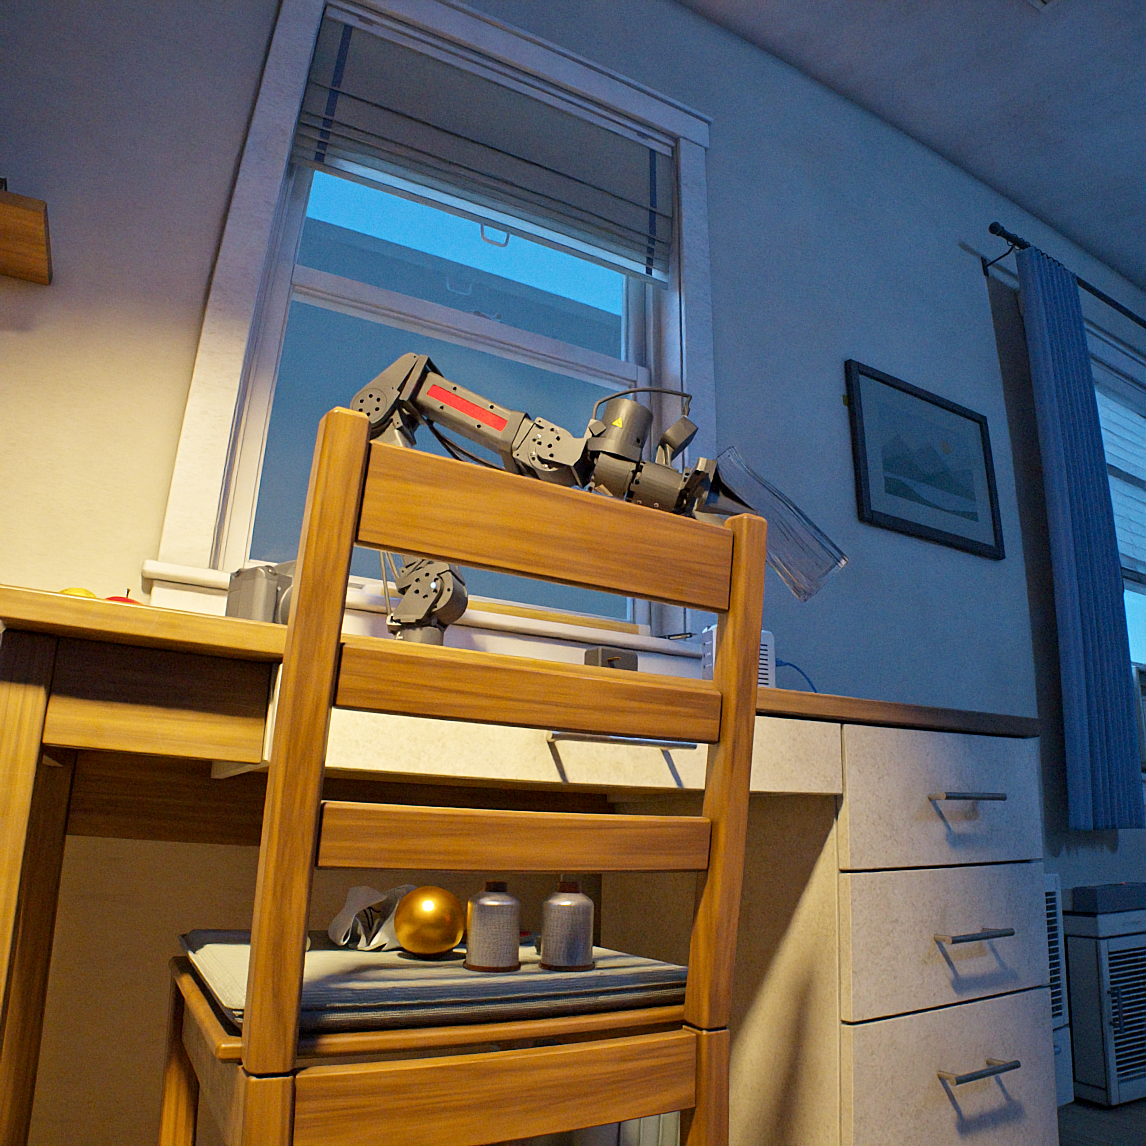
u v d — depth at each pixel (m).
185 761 1.105
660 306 1.951
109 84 1.345
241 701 0.705
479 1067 0.576
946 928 1.004
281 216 1.535
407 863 0.570
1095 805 2.078
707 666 1.466
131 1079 1.044
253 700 0.711
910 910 0.981
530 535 0.642
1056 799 2.155
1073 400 2.388
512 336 1.741
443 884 1.325
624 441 1.033
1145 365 3.044
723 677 0.728
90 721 0.642
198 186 1.387
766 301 2.028
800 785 0.940
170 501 1.238
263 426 1.440
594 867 0.643
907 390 2.194
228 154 1.428
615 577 0.677
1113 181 2.713
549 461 1.041
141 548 1.218
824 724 0.978
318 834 0.543
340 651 0.563
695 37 2.173
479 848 0.598
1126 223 2.910
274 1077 0.501
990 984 1.022
